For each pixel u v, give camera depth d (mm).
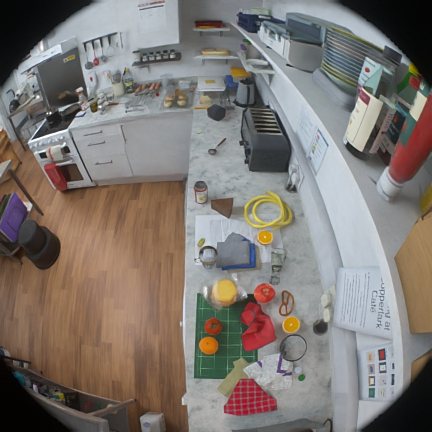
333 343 701
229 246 1027
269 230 1030
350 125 304
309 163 1069
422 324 149
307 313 874
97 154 1995
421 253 168
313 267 990
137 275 1891
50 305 1658
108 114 1721
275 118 1269
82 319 1631
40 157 1862
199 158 1362
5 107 2648
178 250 2031
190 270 983
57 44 1171
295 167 1118
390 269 221
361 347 575
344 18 442
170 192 2388
